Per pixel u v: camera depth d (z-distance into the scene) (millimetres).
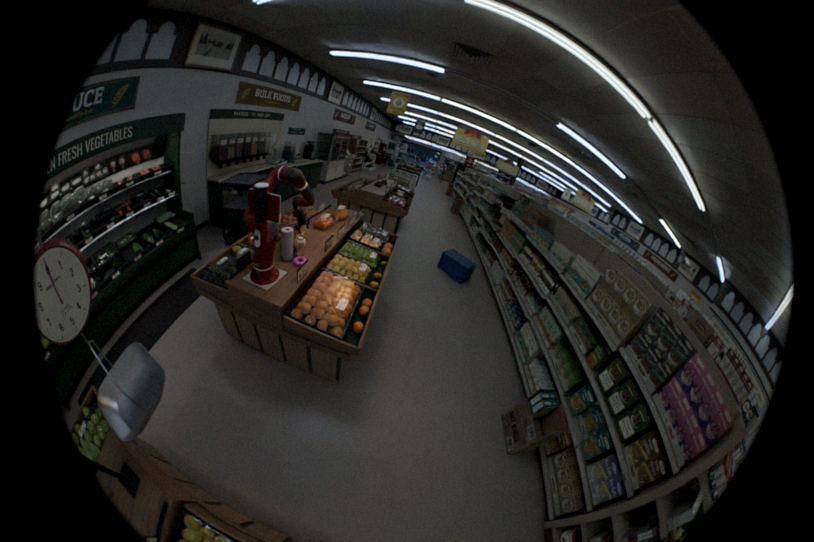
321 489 913
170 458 440
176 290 1612
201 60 975
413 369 2106
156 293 1401
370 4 1170
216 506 335
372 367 1984
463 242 5709
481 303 3514
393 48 2441
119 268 765
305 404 1443
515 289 3179
